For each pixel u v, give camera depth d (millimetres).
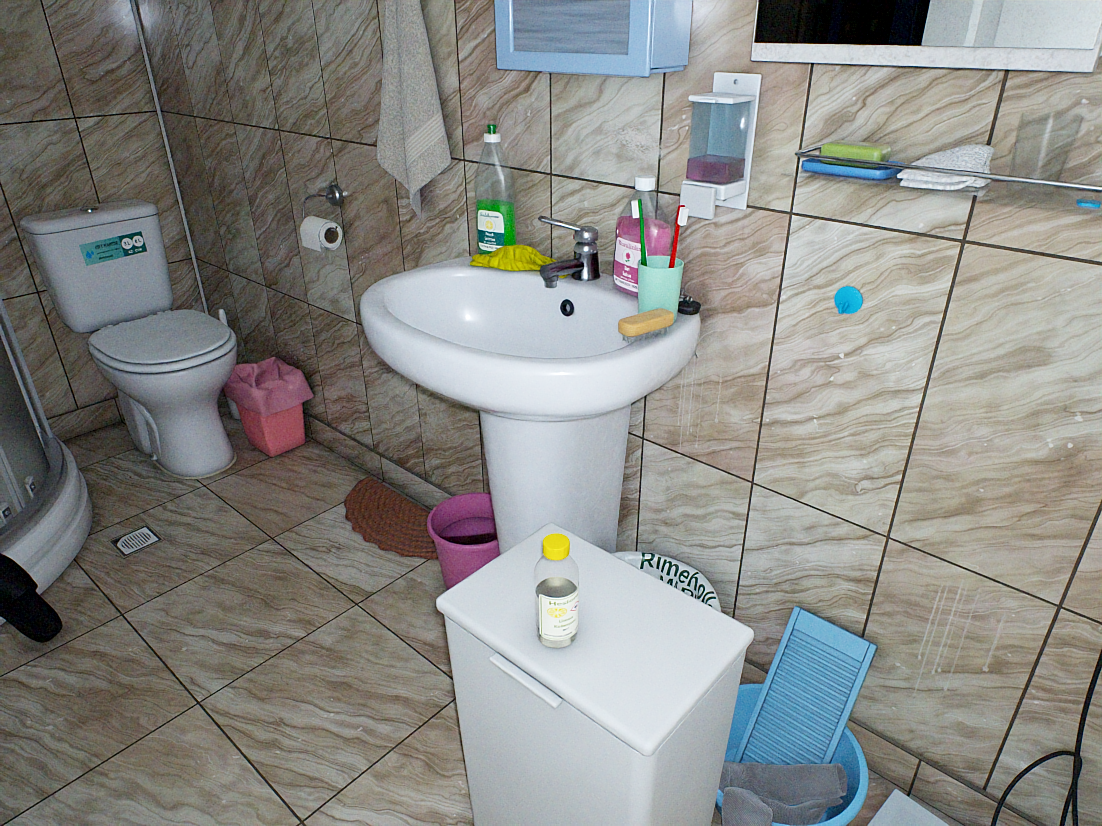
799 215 1152
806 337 1216
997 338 1026
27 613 1728
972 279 1021
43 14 2180
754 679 1560
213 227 2528
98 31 2293
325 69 1810
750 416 1344
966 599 1192
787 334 1237
